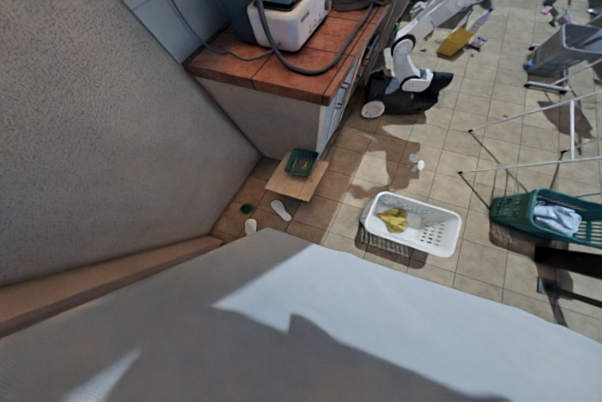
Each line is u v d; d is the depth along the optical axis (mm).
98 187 455
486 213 1152
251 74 464
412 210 1170
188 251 817
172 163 628
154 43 419
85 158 404
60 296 397
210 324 177
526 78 1571
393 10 1019
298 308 260
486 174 1250
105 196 480
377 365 198
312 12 447
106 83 377
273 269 367
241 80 474
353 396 155
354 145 1361
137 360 127
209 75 497
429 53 1717
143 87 440
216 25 528
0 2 243
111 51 361
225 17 542
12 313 332
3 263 364
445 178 1246
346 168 1292
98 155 423
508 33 1798
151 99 469
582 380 306
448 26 1860
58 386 103
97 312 156
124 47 375
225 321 188
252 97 555
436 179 1245
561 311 955
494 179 1235
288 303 264
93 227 490
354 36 511
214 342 160
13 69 274
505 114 1434
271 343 182
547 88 1524
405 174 1264
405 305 397
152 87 458
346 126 1427
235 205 1209
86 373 113
